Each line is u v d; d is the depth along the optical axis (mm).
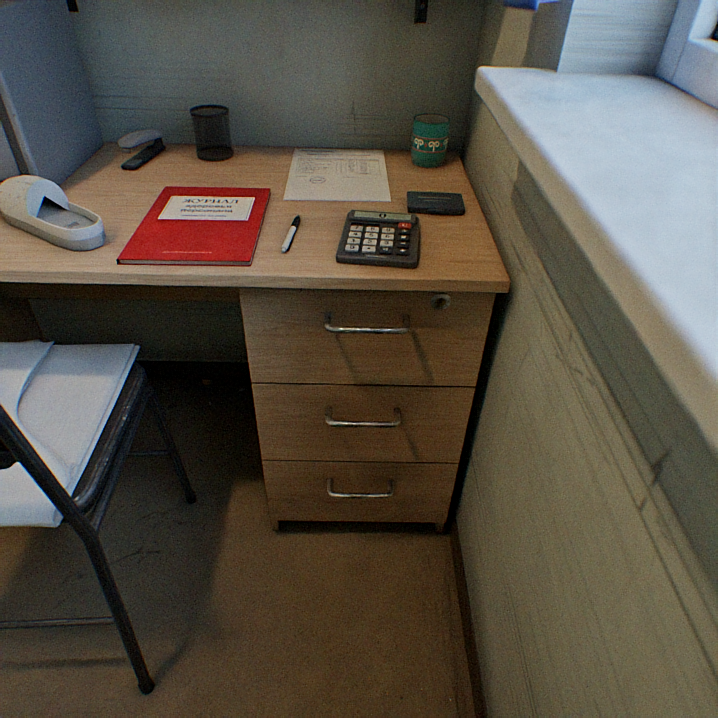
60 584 1218
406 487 1198
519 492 824
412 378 994
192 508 1382
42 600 1189
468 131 1244
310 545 1310
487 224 1051
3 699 1040
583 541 597
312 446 1111
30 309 1567
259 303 888
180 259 842
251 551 1294
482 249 916
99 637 1132
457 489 1291
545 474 716
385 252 860
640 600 479
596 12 660
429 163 1192
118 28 1141
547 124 523
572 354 637
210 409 1657
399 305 892
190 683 1070
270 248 898
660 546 450
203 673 1085
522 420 816
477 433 1101
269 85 1212
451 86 1215
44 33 1005
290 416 1056
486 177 1067
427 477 1176
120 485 1430
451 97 1229
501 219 953
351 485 1193
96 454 899
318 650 1124
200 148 1233
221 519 1359
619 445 522
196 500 1401
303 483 1188
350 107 1242
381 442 1104
